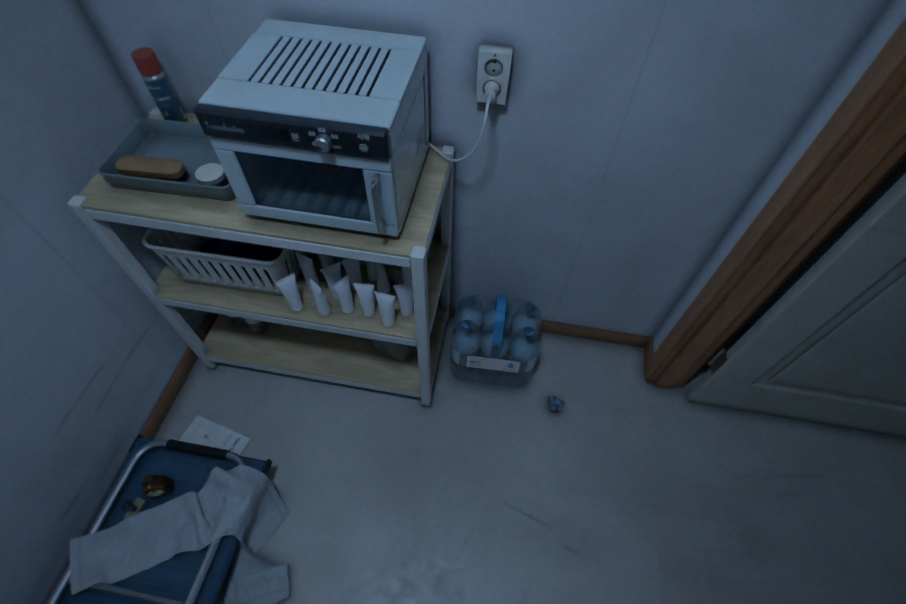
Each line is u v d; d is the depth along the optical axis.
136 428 1.480
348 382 1.593
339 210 1.020
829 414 1.580
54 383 1.170
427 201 1.096
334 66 0.903
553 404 1.621
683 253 1.383
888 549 1.424
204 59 1.144
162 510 1.306
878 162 0.891
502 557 1.386
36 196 1.052
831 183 0.943
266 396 1.647
